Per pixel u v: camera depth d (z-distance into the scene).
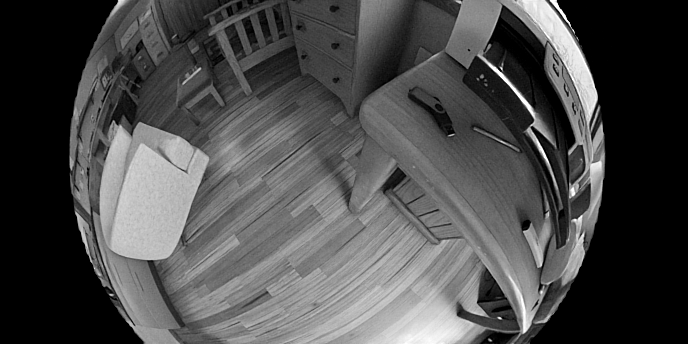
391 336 0.566
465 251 0.745
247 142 1.037
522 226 0.128
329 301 0.684
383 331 0.589
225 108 1.160
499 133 0.187
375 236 0.819
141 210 0.355
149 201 0.408
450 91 0.214
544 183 0.064
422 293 0.674
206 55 1.551
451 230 0.583
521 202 0.144
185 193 0.650
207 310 0.577
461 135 0.185
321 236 0.824
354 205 0.680
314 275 0.743
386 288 0.705
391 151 0.198
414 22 0.713
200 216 0.843
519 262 0.108
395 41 0.765
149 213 0.403
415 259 0.759
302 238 0.819
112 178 0.353
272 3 0.723
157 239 0.447
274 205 0.885
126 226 0.243
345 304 0.676
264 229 0.833
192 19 1.721
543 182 0.065
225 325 0.549
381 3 0.505
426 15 0.626
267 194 0.908
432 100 0.192
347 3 0.494
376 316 0.637
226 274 0.715
